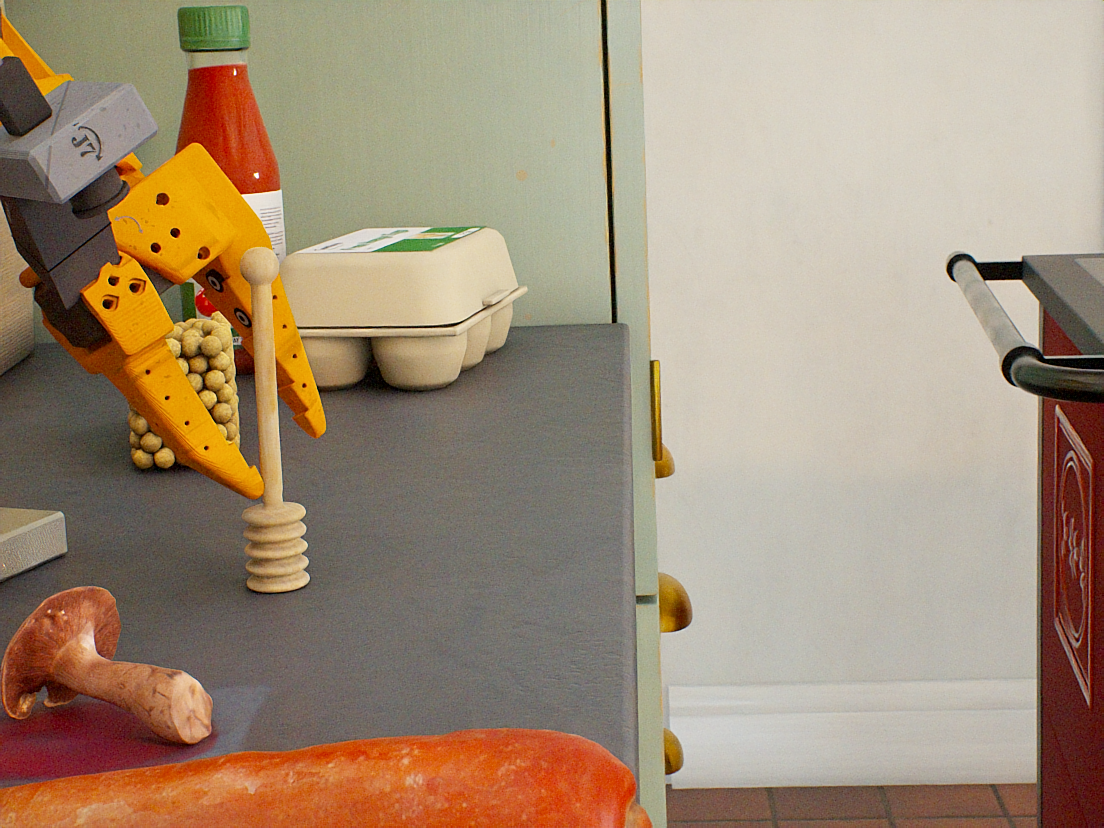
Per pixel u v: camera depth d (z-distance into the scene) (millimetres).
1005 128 2498
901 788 2654
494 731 348
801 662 2656
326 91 1107
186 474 759
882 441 2588
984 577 2621
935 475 2595
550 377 944
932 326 2554
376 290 906
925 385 2570
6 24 579
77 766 450
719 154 2519
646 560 1158
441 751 341
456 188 1115
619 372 950
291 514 584
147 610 575
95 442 831
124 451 809
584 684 492
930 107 2496
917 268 2539
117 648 539
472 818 330
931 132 2503
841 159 2514
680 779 2679
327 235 1124
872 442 2589
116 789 354
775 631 2648
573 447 778
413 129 1109
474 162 1112
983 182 2513
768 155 2517
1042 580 1755
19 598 594
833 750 2661
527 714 472
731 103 2505
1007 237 2526
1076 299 1457
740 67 2495
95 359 574
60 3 1103
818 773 2668
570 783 333
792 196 2526
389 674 506
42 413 905
